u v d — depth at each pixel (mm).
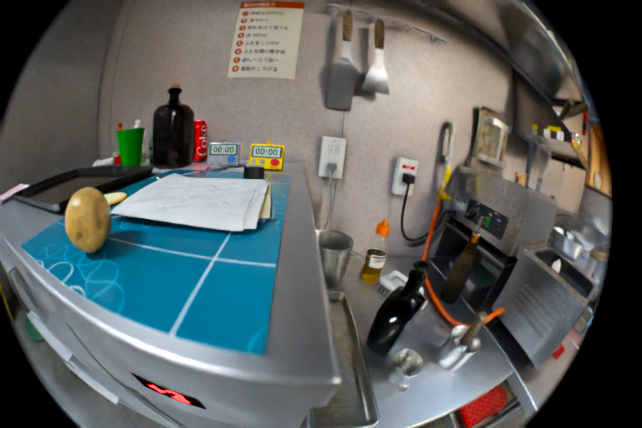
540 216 332
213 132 587
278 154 453
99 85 473
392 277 538
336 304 502
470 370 255
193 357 62
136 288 86
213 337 72
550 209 324
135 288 86
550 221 341
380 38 436
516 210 358
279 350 74
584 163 247
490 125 534
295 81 542
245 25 466
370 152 616
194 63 503
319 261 143
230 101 557
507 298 339
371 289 564
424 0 377
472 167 603
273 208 223
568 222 476
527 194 317
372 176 642
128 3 342
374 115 576
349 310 458
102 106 513
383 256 559
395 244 730
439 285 570
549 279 209
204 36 470
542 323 188
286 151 614
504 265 382
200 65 508
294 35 486
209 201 194
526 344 212
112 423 205
